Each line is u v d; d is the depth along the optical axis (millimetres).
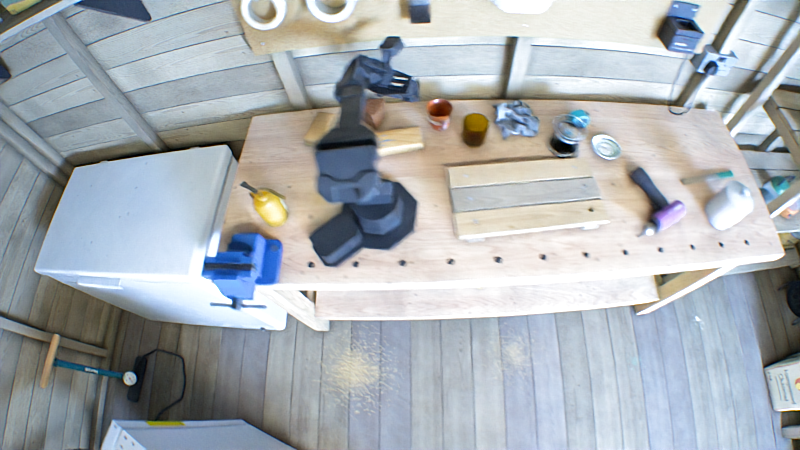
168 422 1001
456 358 1611
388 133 1058
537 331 1634
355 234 884
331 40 922
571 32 871
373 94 1195
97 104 1122
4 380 1003
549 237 898
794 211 1037
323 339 1698
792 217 1082
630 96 1142
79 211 1144
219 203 1171
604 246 872
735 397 1322
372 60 747
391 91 811
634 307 1629
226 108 1222
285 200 1014
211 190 1122
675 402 1376
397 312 1493
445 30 896
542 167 955
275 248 919
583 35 874
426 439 1447
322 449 1449
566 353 1568
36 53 851
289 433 1491
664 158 987
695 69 985
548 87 1142
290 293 1253
